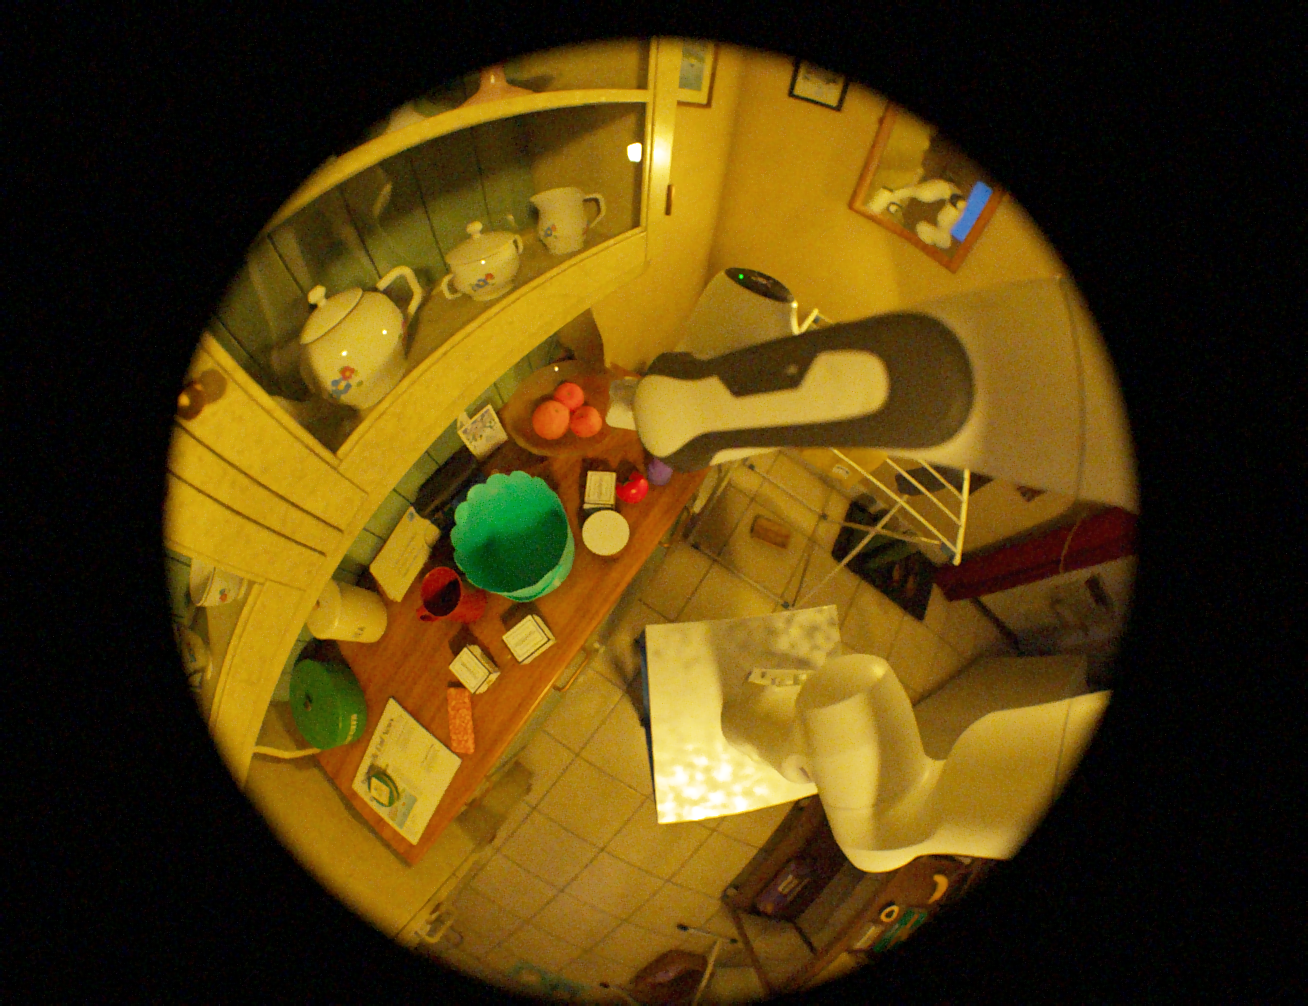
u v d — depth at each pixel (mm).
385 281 218
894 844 139
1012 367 72
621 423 462
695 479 649
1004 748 98
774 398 159
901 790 172
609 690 1298
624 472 645
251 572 145
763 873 899
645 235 349
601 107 200
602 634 981
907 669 1358
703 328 283
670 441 242
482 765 444
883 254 674
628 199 329
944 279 596
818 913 846
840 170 518
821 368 132
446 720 465
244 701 142
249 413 105
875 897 418
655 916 881
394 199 206
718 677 562
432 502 543
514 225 391
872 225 616
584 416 611
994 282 473
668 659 569
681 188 651
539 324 323
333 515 217
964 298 83
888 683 214
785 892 771
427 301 333
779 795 481
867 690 211
